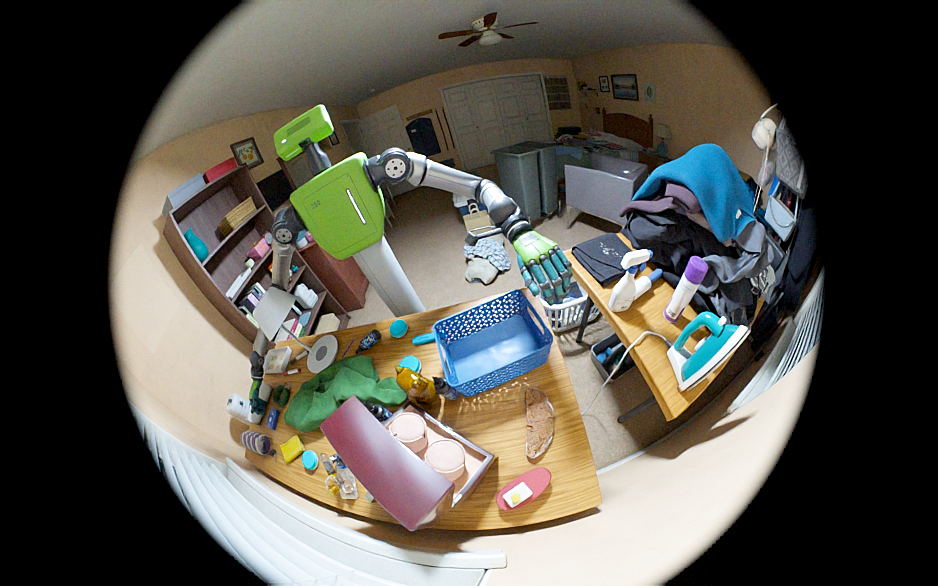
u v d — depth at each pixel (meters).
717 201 0.319
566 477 0.319
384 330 0.784
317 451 0.458
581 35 1.335
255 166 1.165
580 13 0.749
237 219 0.886
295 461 0.423
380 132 3.702
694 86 0.763
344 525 0.244
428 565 0.134
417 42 1.385
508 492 0.297
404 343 0.718
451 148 4.291
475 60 2.678
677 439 0.467
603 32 1.065
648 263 0.687
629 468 0.490
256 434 0.445
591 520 0.212
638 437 0.737
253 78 0.519
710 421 0.346
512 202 0.471
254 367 0.516
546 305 1.112
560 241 2.070
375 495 0.187
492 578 0.094
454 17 0.966
